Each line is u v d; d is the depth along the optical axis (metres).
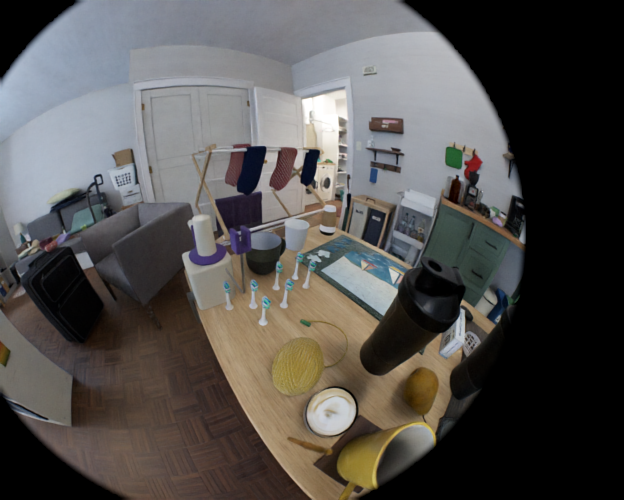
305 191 3.004
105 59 0.778
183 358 0.813
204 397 0.599
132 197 2.100
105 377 0.582
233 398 0.597
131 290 0.814
